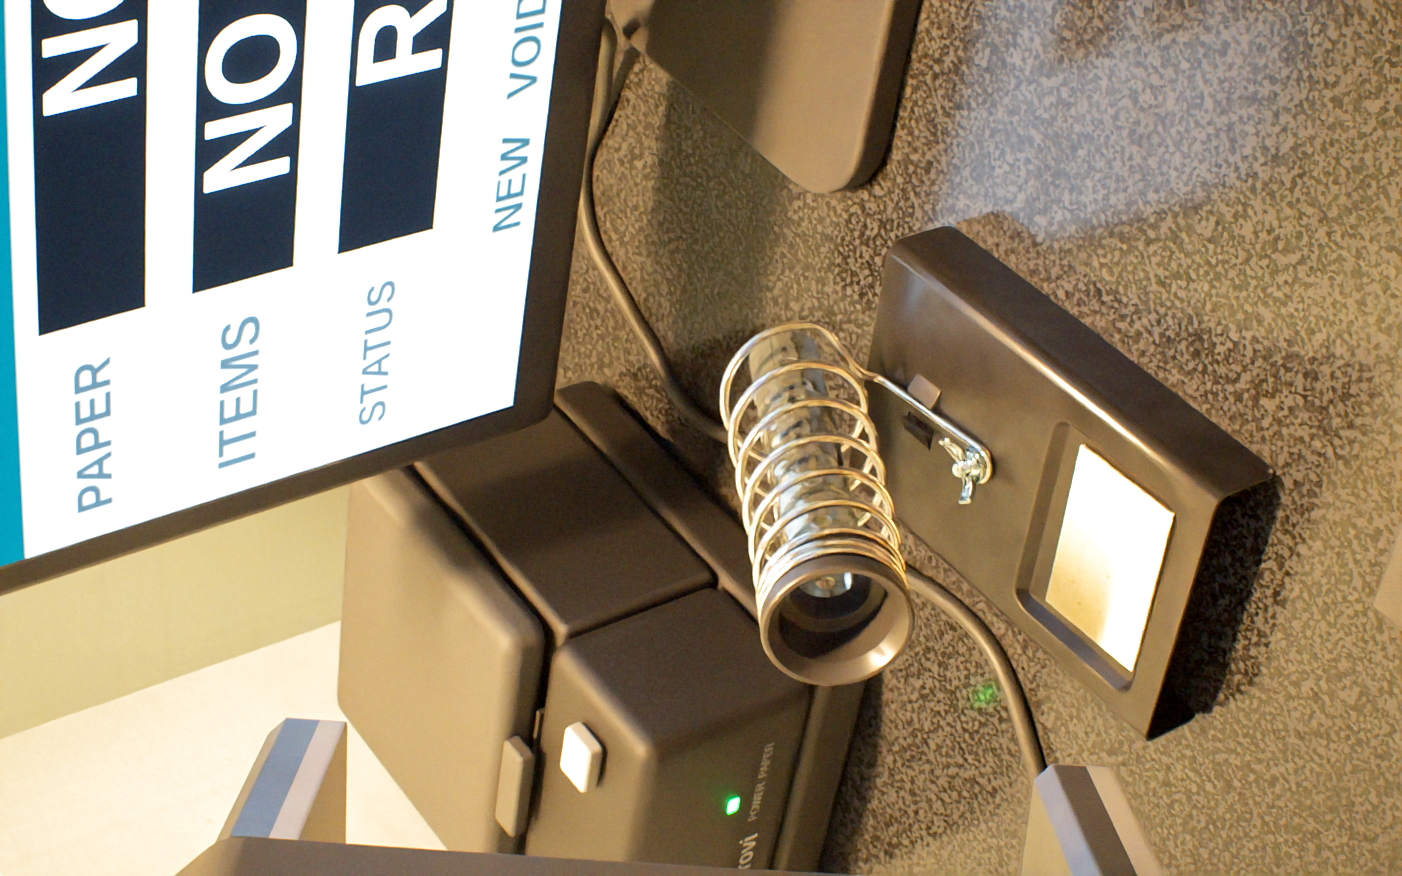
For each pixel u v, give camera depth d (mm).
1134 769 791
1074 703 808
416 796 976
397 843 1018
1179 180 700
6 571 771
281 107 725
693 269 926
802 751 903
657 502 943
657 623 888
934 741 881
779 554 701
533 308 847
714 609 898
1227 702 745
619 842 872
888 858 928
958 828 884
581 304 1003
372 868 213
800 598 720
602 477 948
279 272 765
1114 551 734
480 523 917
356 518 948
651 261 950
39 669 1020
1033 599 775
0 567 768
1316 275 666
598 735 861
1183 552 704
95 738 1039
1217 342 706
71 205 699
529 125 791
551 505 931
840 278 851
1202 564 738
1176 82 690
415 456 856
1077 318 754
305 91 727
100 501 777
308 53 719
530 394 873
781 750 887
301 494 833
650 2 875
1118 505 726
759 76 833
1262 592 719
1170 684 765
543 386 874
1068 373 729
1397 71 622
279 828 246
